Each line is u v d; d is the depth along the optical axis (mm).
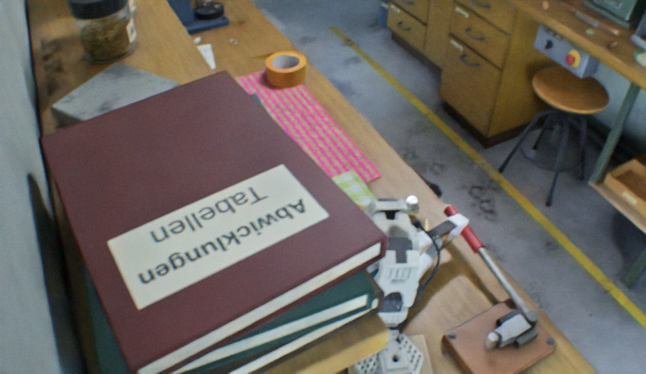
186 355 245
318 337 296
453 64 2589
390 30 3546
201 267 266
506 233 2253
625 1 1855
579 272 2099
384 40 3444
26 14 612
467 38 2423
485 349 854
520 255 2166
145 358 228
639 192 2006
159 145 335
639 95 2342
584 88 2167
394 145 2669
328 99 1399
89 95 435
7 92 339
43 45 544
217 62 1535
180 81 486
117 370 242
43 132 434
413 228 750
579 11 1895
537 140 2601
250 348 271
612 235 2242
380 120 2816
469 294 962
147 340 235
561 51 1920
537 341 862
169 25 568
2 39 379
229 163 322
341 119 1337
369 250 285
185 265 266
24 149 341
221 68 1511
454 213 1021
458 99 2651
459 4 2391
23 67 455
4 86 334
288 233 283
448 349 875
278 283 259
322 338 295
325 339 296
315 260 270
